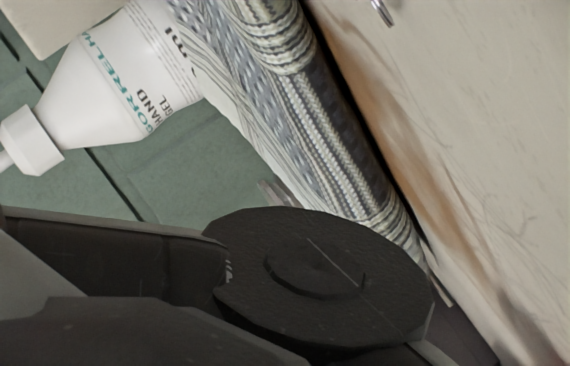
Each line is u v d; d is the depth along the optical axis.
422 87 0.375
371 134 0.501
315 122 0.473
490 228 0.411
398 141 0.462
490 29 0.281
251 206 1.409
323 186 0.505
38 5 1.004
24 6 0.997
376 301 0.150
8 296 0.086
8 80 1.083
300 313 0.146
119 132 0.790
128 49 0.779
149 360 0.079
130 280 0.145
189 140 1.267
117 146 1.214
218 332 0.084
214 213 1.381
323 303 0.148
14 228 0.147
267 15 0.441
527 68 0.275
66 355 0.078
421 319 0.149
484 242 0.434
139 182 1.273
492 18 0.275
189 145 1.272
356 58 0.438
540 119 0.289
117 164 1.242
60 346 0.079
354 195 0.500
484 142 0.349
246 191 1.383
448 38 0.317
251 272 0.150
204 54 0.612
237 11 0.446
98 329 0.080
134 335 0.080
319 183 0.508
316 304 0.148
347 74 0.468
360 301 0.150
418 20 0.332
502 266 0.432
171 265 0.148
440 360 0.147
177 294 0.146
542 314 0.421
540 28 0.252
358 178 0.495
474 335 0.570
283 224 0.159
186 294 0.145
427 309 0.151
